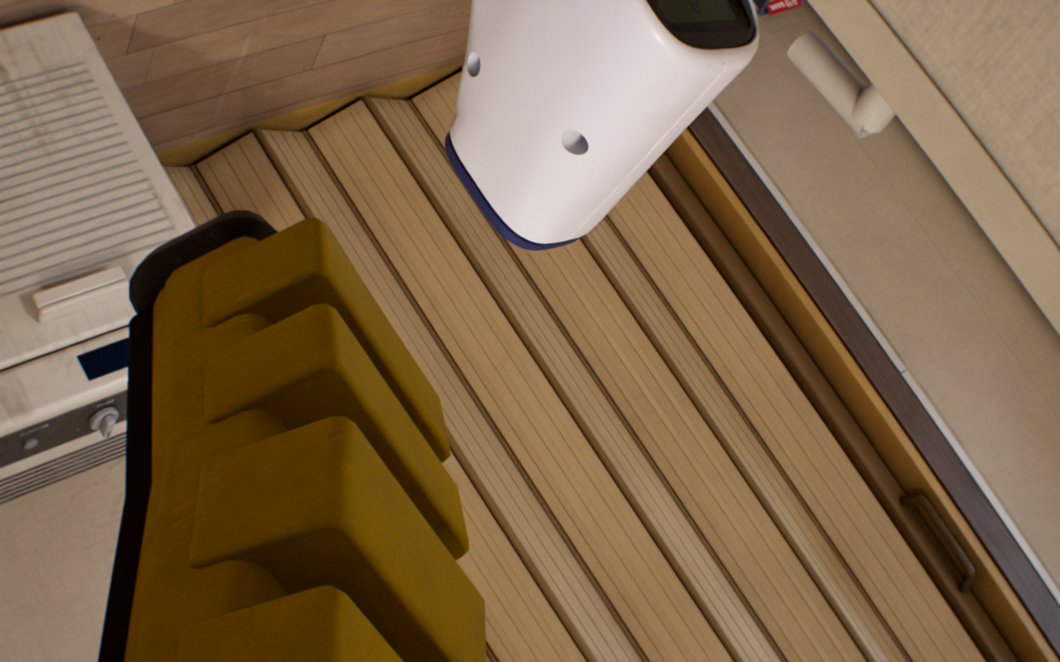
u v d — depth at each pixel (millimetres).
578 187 334
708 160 2465
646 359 2302
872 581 2288
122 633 101
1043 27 454
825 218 2511
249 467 104
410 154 2321
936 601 2280
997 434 2418
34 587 1690
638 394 2285
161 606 99
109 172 1627
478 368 2203
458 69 2467
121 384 1510
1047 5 450
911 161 2679
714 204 2465
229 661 92
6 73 1638
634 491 2167
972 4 471
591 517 2140
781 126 2586
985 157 485
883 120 586
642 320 2319
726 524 2227
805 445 2352
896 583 2287
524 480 2152
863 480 2340
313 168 2269
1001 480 2369
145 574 102
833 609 2190
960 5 475
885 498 2324
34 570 1700
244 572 99
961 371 2457
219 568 99
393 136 2313
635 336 2314
